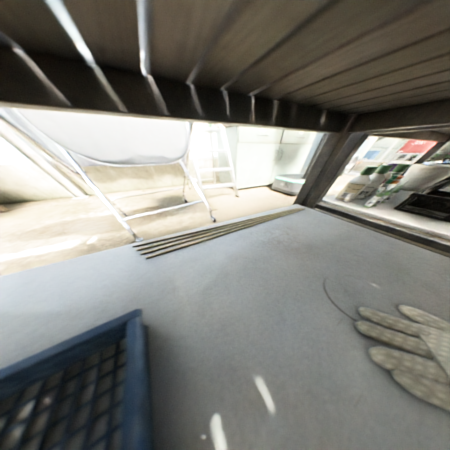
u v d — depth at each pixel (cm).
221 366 13.8
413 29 9.3
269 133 123.3
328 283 22.4
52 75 12.3
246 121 22.6
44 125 31.3
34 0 7.5
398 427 10.8
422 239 37.0
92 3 7.6
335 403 11.8
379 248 30.3
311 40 10.3
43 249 68.3
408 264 26.0
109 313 18.4
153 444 10.1
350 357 14.4
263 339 15.8
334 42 10.5
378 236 34.5
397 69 14.3
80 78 13.0
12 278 23.5
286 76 15.5
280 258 27.6
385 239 33.3
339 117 30.8
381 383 12.8
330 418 11.1
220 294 20.8
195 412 11.4
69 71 12.5
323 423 10.9
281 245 31.4
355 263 26.3
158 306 19.2
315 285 22.1
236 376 13.2
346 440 10.3
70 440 10.3
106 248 68.8
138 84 14.8
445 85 17.6
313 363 14.0
